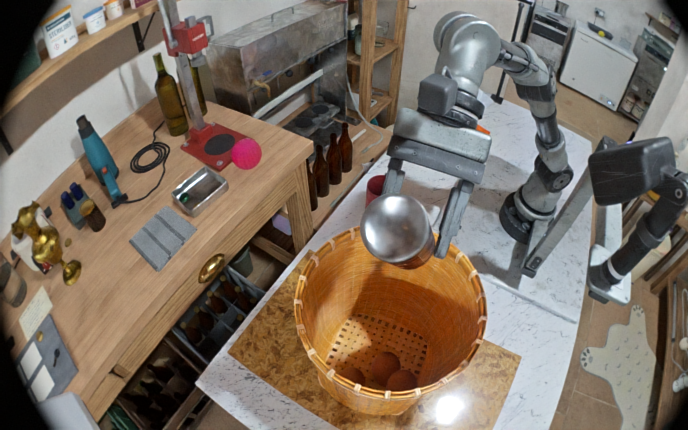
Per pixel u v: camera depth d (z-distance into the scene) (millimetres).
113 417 851
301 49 1200
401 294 667
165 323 715
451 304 550
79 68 679
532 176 812
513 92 3072
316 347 630
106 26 562
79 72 687
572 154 1182
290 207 1156
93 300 605
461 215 324
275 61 1111
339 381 360
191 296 780
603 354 1384
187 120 1046
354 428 587
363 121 1795
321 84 1688
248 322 726
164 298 663
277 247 1580
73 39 503
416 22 1743
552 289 779
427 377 635
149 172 879
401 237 247
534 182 802
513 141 1195
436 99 236
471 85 297
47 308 562
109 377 562
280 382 642
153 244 714
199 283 793
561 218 576
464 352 449
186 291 755
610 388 1261
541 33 3100
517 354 687
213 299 1349
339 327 719
